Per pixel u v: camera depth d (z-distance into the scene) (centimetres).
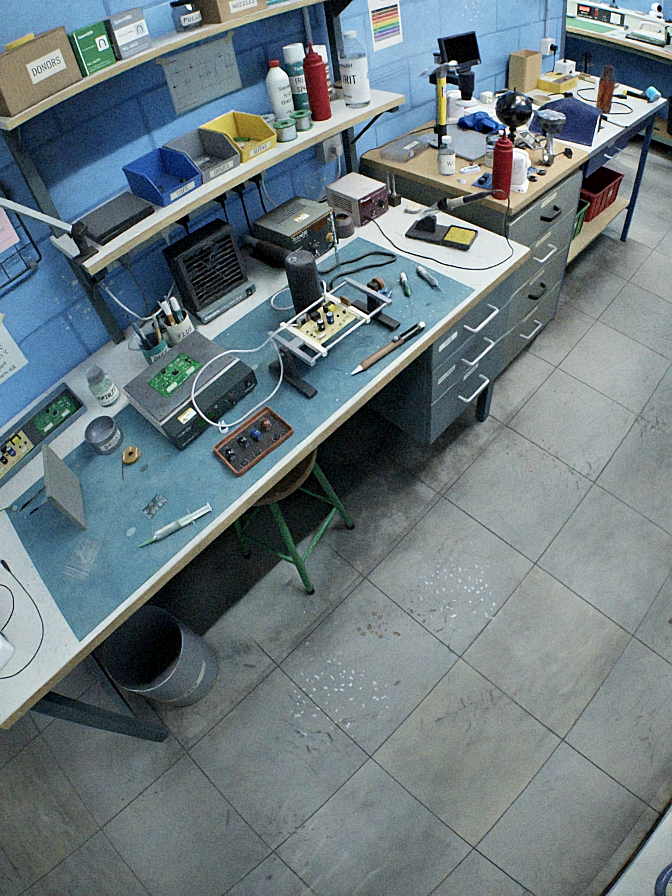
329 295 116.1
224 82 114.2
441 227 142.2
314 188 158.3
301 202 138.6
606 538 165.0
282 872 119.5
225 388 109.6
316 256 140.2
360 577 169.6
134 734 127.3
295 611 165.4
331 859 120.7
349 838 123.8
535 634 150.9
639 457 180.7
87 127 97.5
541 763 128.7
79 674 159.1
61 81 75.3
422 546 173.1
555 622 152.0
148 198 105.1
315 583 170.2
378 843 122.2
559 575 160.4
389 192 152.5
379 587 166.8
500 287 134.0
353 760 136.8
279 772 136.7
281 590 170.1
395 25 138.0
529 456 187.4
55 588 93.1
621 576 156.7
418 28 145.0
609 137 161.3
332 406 110.2
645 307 225.4
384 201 146.1
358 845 122.4
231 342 125.9
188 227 134.0
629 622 147.7
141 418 115.5
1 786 136.3
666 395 194.9
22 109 73.1
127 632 144.7
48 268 110.5
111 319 126.7
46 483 90.4
